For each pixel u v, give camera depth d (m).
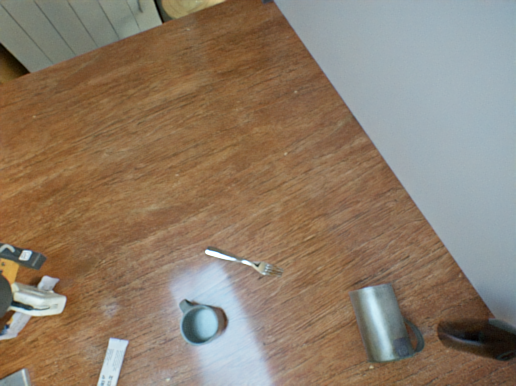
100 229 0.870
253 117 0.977
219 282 0.812
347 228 0.850
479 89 0.541
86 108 1.007
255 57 1.056
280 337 0.764
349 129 0.952
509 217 0.598
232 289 0.805
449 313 0.770
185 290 0.808
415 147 0.764
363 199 0.876
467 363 0.733
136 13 1.328
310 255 0.828
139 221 0.874
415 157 0.781
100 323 0.787
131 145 0.956
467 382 0.720
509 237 0.619
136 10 1.317
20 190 0.917
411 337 0.755
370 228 0.848
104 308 0.799
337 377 0.731
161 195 0.898
